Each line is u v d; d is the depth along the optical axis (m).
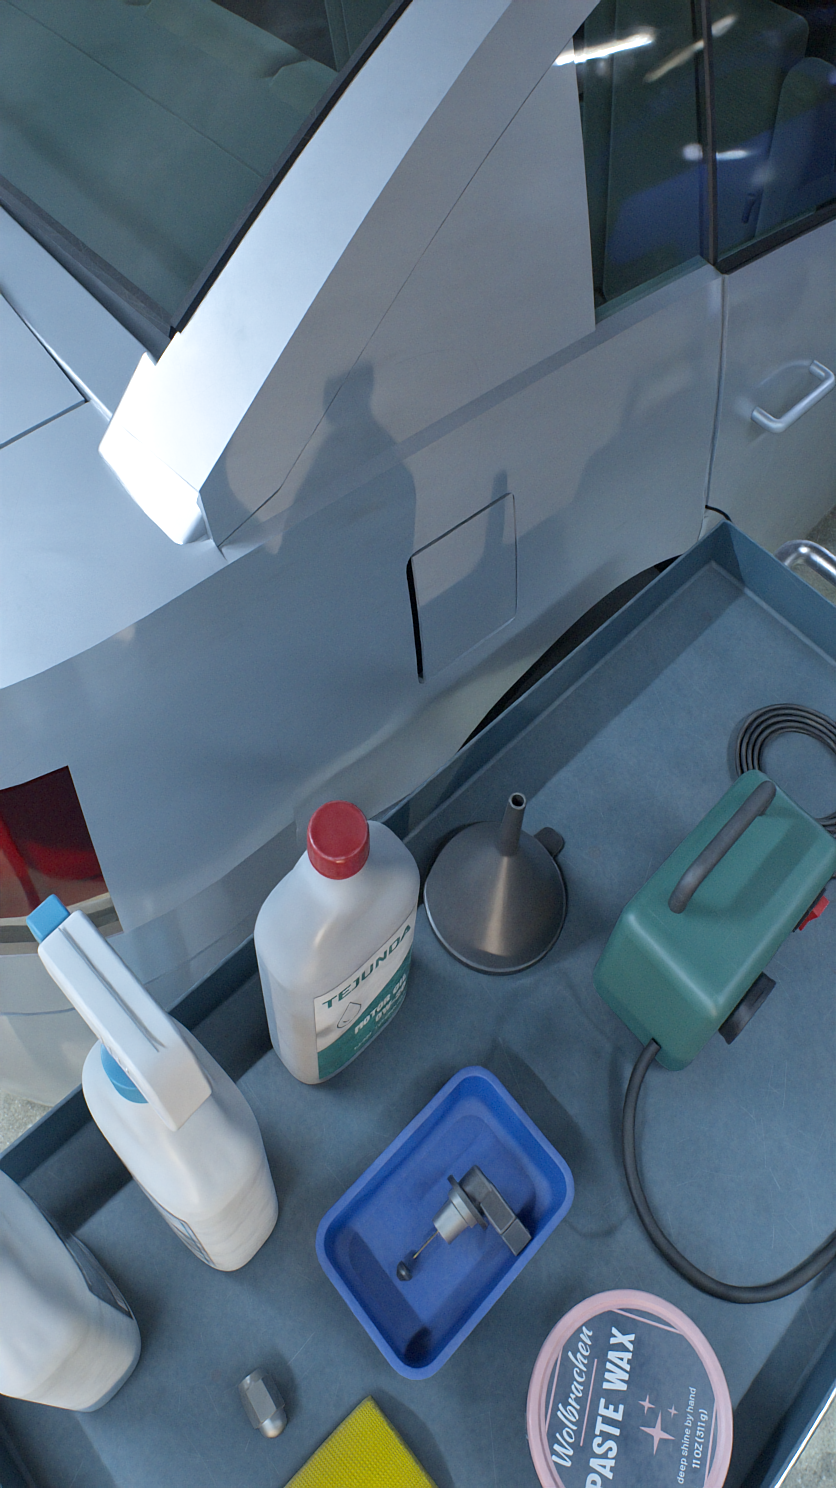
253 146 1.039
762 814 0.642
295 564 0.723
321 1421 0.523
